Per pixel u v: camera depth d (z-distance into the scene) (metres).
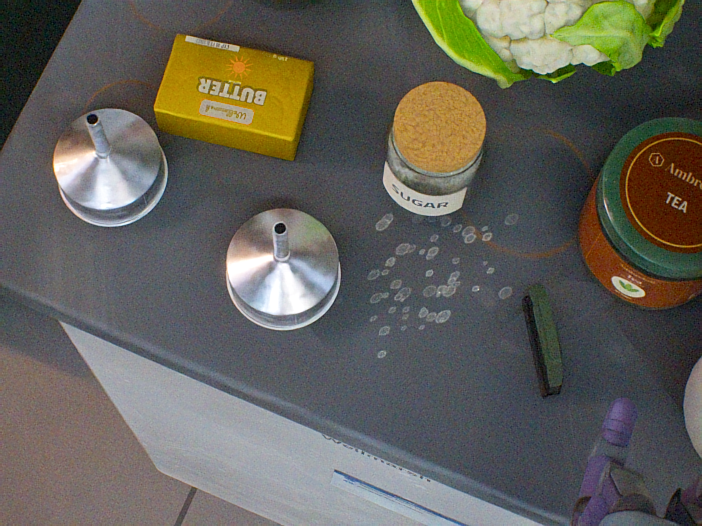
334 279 0.935
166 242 0.976
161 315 0.960
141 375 1.153
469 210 0.983
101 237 0.977
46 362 1.872
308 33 1.024
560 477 0.927
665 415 0.939
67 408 1.854
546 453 0.932
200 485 1.728
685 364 0.950
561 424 0.938
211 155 0.995
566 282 0.968
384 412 0.940
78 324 0.973
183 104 0.963
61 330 1.886
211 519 1.810
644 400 0.943
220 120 0.959
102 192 0.948
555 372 0.893
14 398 1.857
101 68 1.015
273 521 1.810
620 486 0.737
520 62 0.930
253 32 1.024
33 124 1.002
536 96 1.010
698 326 0.958
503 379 0.947
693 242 0.875
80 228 0.979
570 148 0.998
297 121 0.960
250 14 1.029
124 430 1.845
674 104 1.008
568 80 1.014
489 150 0.997
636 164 0.891
